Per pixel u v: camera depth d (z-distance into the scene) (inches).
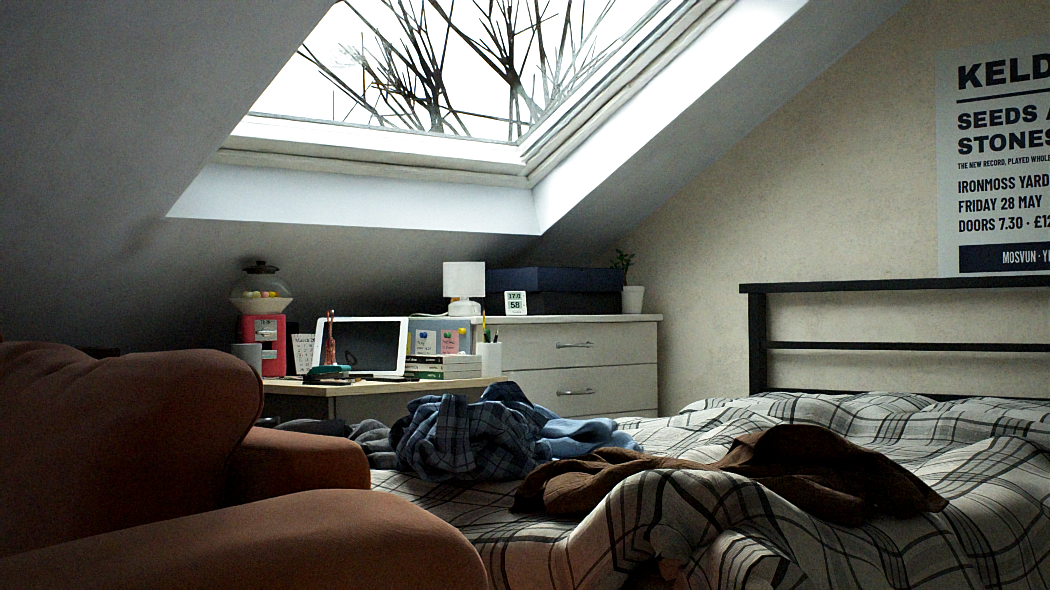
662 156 154.77
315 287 151.83
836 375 148.34
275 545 44.36
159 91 107.99
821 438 74.52
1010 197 133.67
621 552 65.98
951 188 138.32
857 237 146.45
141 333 145.95
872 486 72.24
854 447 73.83
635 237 169.80
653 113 149.28
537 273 149.65
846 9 139.06
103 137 110.80
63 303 133.51
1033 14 132.10
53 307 133.49
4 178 110.82
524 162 159.02
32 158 109.76
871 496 72.13
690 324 163.31
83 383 56.35
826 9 137.44
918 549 69.77
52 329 137.56
